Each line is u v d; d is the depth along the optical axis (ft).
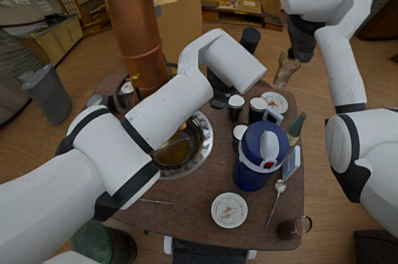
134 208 2.131
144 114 0.817
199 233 1.952
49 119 5.657
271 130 1.632
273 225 1.936
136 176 0.683
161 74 1.641
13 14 7.125
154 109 0.826
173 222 2.033
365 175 0.472
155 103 0.839
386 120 0.505
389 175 0.400
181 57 0.926
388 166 0.413
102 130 0.682
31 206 0.334
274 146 1.401
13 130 6.306
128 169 0.679
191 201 2.168
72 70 8.389
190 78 0.886
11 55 7.107
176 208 2.126
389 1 9.370
